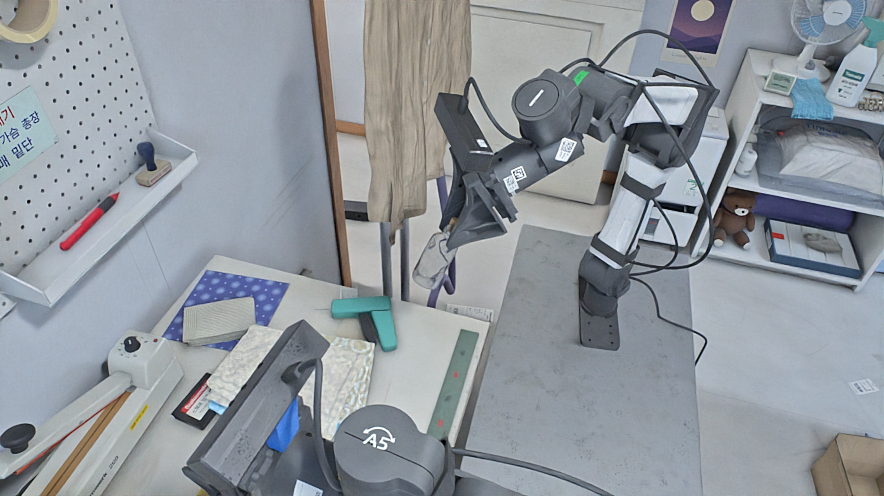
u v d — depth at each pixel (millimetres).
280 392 408
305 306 1151
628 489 878
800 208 2397
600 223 2519
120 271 1012
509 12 2172
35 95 755
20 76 729
